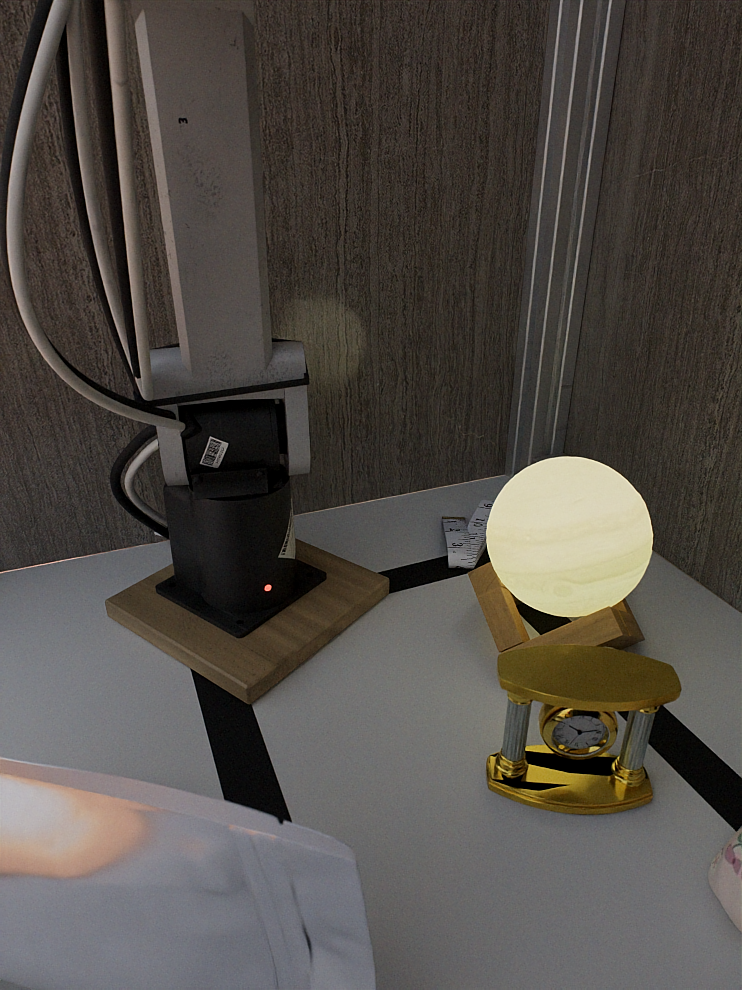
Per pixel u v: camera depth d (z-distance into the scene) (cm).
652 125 51.2
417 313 60.2
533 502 41.0
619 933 31.1
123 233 28.8
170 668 46.2
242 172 35.0
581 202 57.5
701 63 46.6
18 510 54.5
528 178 58.7
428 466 67.7
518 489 42.4
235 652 45.2
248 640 46.3
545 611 43.3
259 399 43.7
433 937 31.0
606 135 55.4
